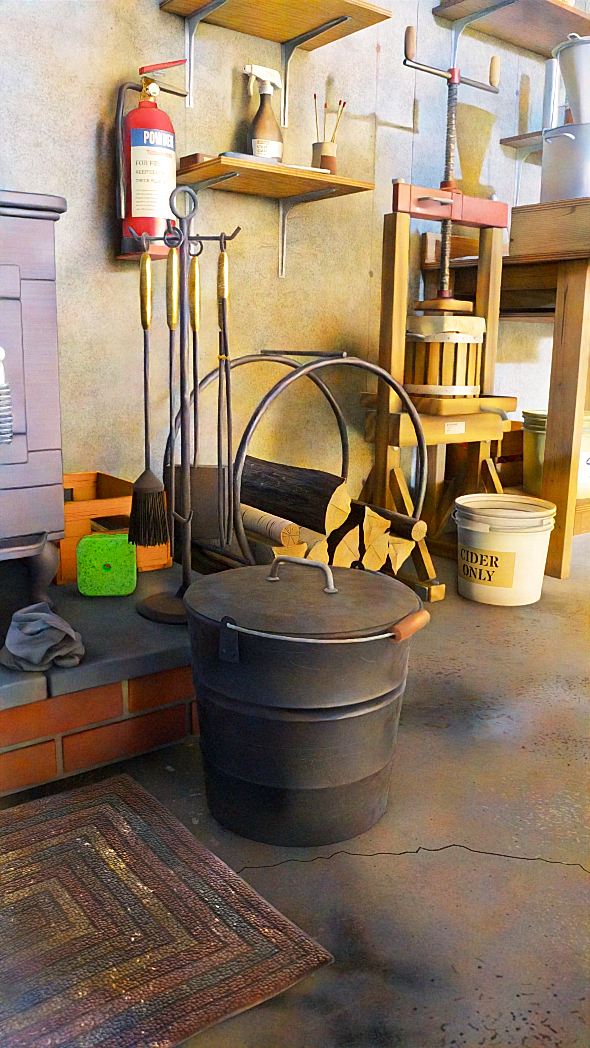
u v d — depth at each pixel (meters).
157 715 1.244
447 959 0.833
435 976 0.809
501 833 1.056
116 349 1.945
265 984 0.787
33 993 0.767
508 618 1.906
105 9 1.780
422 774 1.202
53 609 1.342
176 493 1.416
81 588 1.445
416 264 2.474
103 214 1.866
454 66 2.414
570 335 2.123
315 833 1.016
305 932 0.870
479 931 0.874
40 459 1.267
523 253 2.196
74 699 1.155
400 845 1.028
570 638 1.780
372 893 0.935
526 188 2.712
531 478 2.367
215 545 1.823
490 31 2.456
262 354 1.940
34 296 1.216
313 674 0.950
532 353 2.882
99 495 1.878
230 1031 0.738
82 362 1.901
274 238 2.155
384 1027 0.745
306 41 2.001
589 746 1.293
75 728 1.169
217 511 1.413
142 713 1.233
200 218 2.015
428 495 2.594
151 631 1.285
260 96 1.988
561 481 2.197
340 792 1.009
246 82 2.022
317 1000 0.777
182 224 1.258
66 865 0.963
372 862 0.993
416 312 2.510
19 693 1.086
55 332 1.245
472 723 1.369
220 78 1.978
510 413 2.866
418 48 2.330
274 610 0.983
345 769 1.002
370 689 0.986
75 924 0.864
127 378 1.976
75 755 1.171
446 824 1.076
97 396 1.938
